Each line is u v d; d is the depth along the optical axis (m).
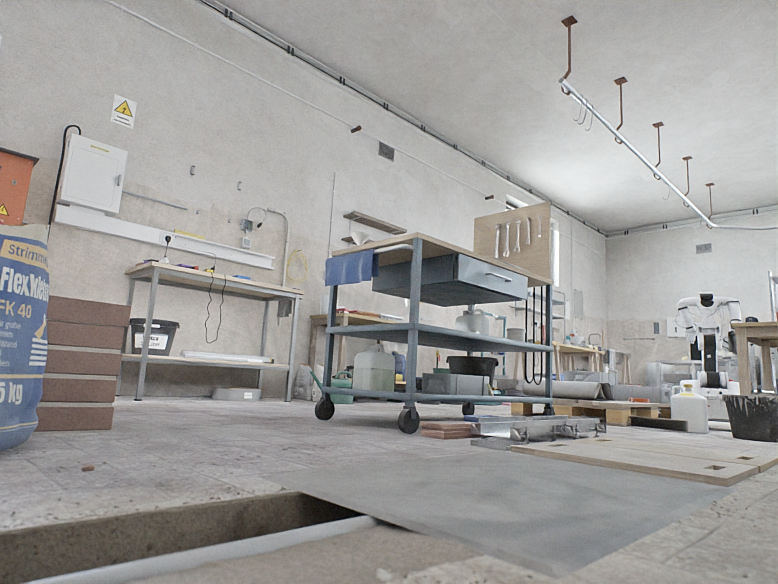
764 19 4.030
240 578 0.529
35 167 3.190
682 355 8.391
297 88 4.716
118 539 0.703
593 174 7.091
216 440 1.513
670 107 5.335
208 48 4.106
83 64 3.438
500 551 0.633
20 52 3.186
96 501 0.772
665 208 8.229
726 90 4.986
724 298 5.235
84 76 3.436
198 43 4.048
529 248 3.094
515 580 0.551
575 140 6.154
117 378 3.347
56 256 3.231
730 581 0.585
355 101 5.237
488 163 6.844
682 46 4.394
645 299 8.953
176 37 3.921
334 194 4.930
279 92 4.567
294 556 0.607
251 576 0.533
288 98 4.633
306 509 0.923
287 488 0.932
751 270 7.896
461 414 3.468
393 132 5.615
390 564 0.574
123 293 3.496
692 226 8.599
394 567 0.567
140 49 3.718
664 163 6.632
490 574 0.565
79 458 1.109
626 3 3.945
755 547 0.726
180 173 3.855
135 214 3.595
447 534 0.692
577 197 7.970
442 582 0.534
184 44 3.963
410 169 5.768
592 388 3.368
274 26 4.432
